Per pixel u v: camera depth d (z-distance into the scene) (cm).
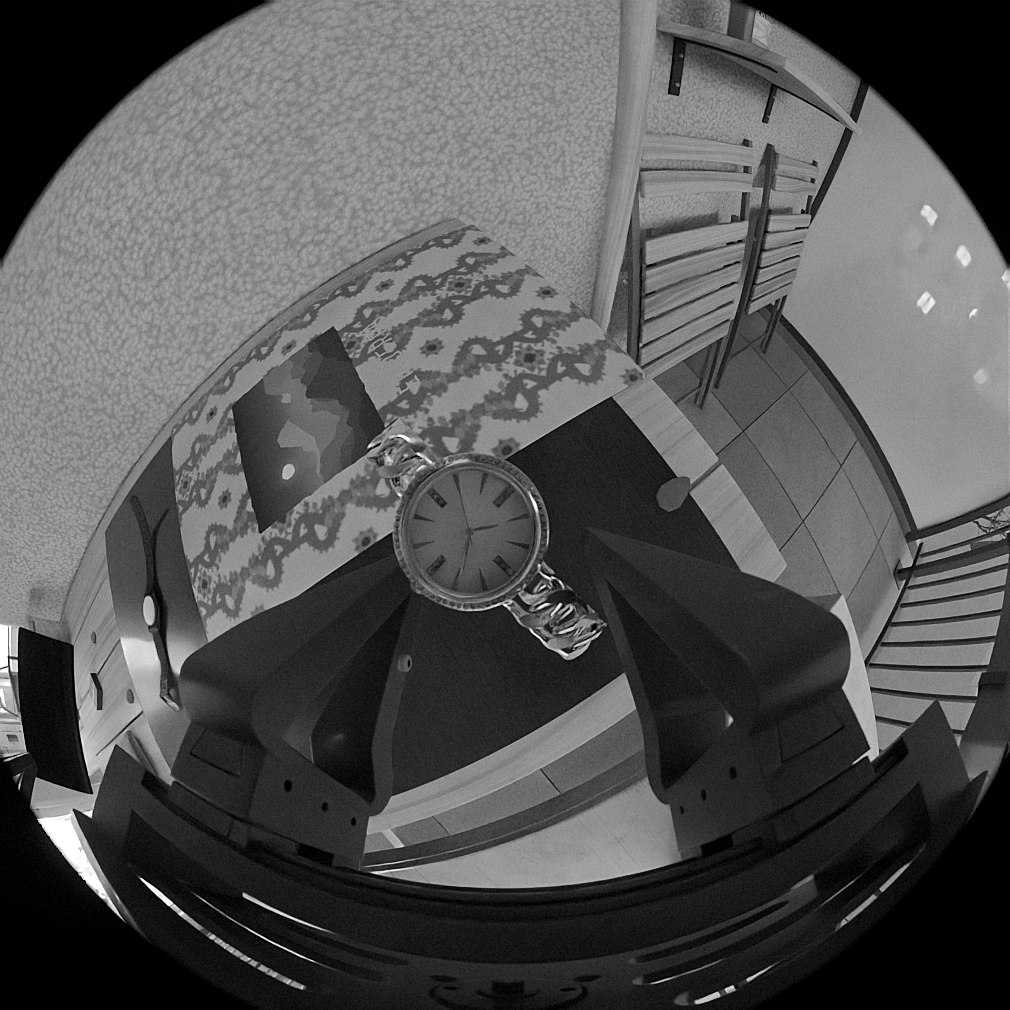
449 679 20.6
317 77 8.4
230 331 28.3
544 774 85.4
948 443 48.9
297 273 28.5
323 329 28.5
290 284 29.1
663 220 48.9
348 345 27.5
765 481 101.2
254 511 24.3
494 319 26.9
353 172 21.3
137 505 23.7
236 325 28.3
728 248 50.8
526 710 19.8
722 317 69.8
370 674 7.5
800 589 90.9
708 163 35.1
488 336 26.4
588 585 21.5
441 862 19.5
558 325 26.3
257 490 24.8
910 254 28.1
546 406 24.4
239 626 5.1
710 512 22.0
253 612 22.3
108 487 26.7
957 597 38.3
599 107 22.0
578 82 17.5
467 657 20.9
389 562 8.8
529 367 25.4
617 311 72.9
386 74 11.4
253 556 23.4
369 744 6.1
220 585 23.0
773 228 50.6
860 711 18.5
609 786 22.6
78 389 15.0
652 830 19.1
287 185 18.3
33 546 15.2
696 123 25.1
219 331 27.2
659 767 5.6
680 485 22.3
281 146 13.9
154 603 22.3
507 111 20.7
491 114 20.6
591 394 24.4
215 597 22.8
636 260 46.9
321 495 24.1
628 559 7.3
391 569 8.3
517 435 24.0
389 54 8.9
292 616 5.7
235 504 24.7
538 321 26.5
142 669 21.5
